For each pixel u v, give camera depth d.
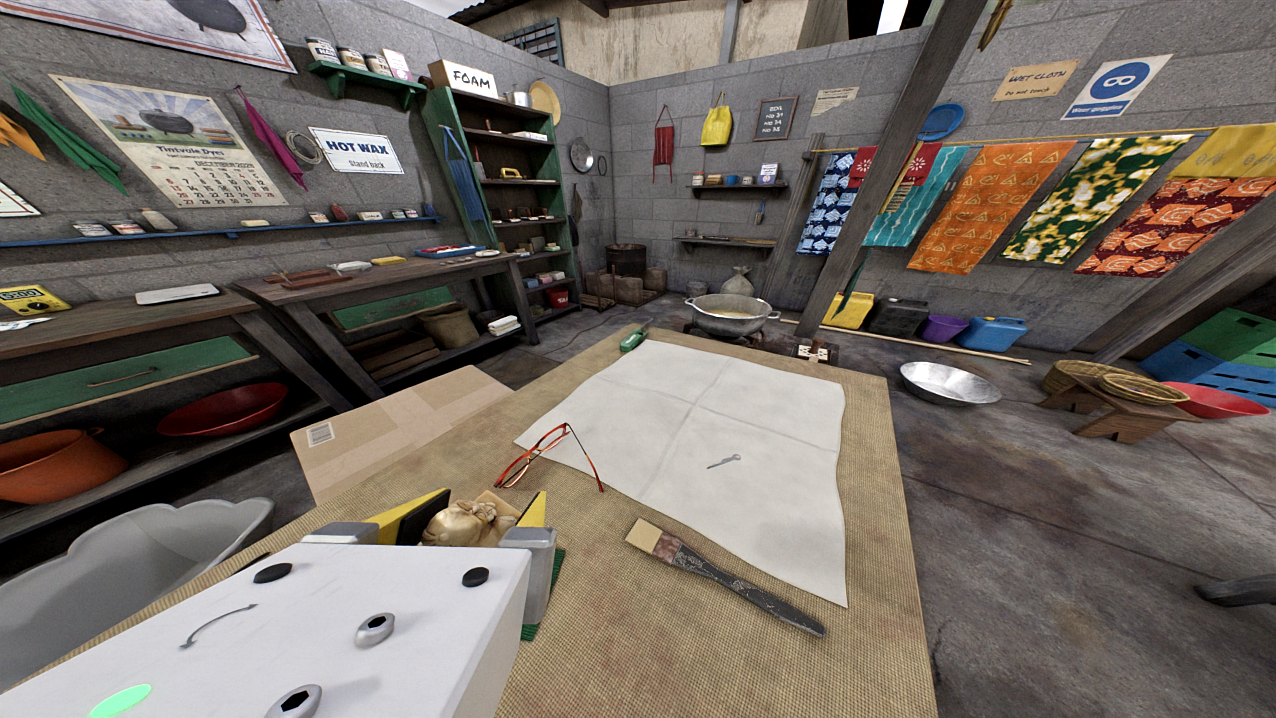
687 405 0.558
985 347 2.079
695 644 0.264
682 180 2.599
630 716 0.228
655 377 0.643
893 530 0.352
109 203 0.977
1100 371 1.628
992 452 1.285
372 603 0.066
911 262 2.018
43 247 0.920
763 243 2.380
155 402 1.196
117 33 0.889
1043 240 1.674
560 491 0.400
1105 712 0.644
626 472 0.425
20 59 0.810
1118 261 1.592
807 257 2.480
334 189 1.386
